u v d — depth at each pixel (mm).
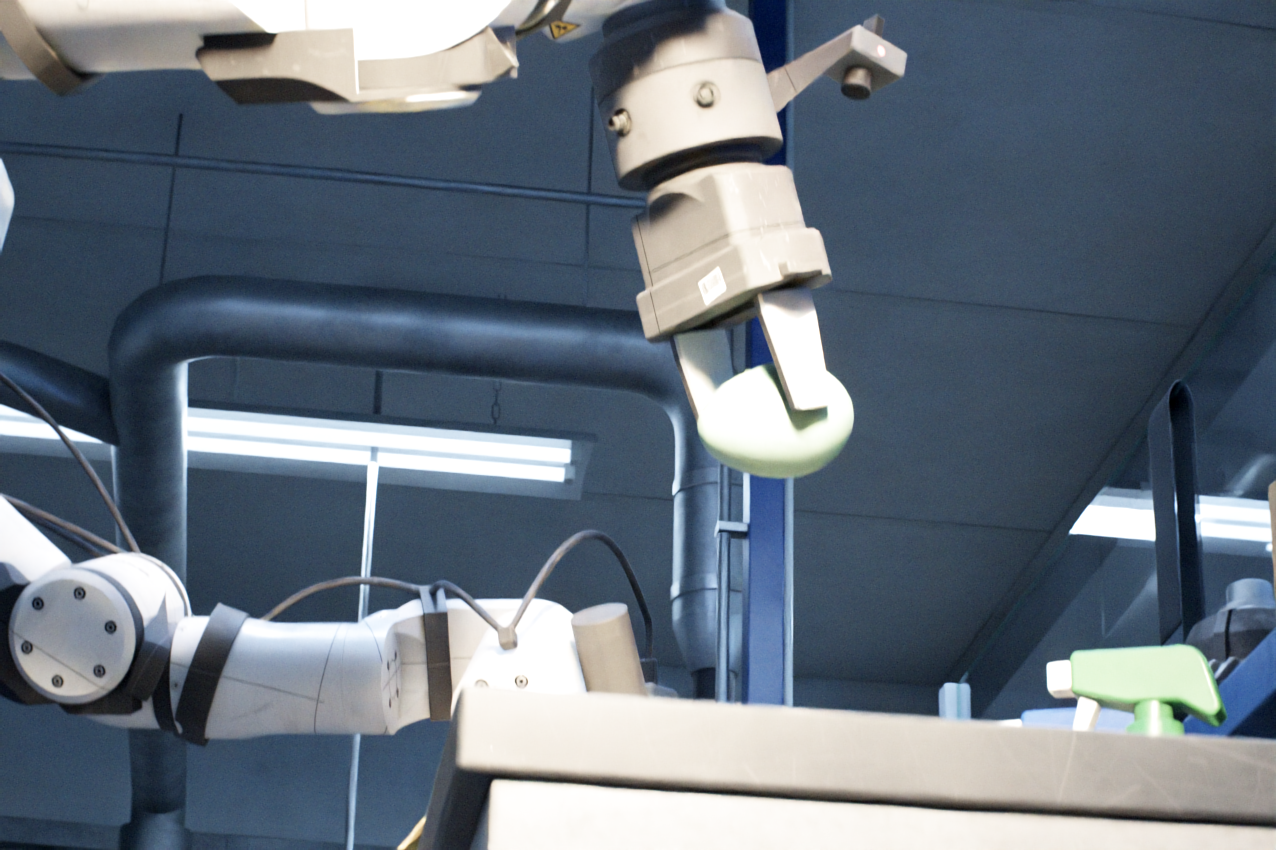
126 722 1633
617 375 5012
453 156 5654
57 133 5578
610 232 5934
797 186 5742
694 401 1439
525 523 7372
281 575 7739
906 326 6304
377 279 6143
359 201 5827
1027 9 5115
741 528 4625
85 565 1616
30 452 6027
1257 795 931
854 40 1497
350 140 5600
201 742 1635
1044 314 6227
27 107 5485
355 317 4927
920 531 7373
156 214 5884
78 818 7853
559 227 5918
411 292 4986
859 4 5123
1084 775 924
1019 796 917
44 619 1588
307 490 7201
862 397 6643
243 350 4929
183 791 7321
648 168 1413
